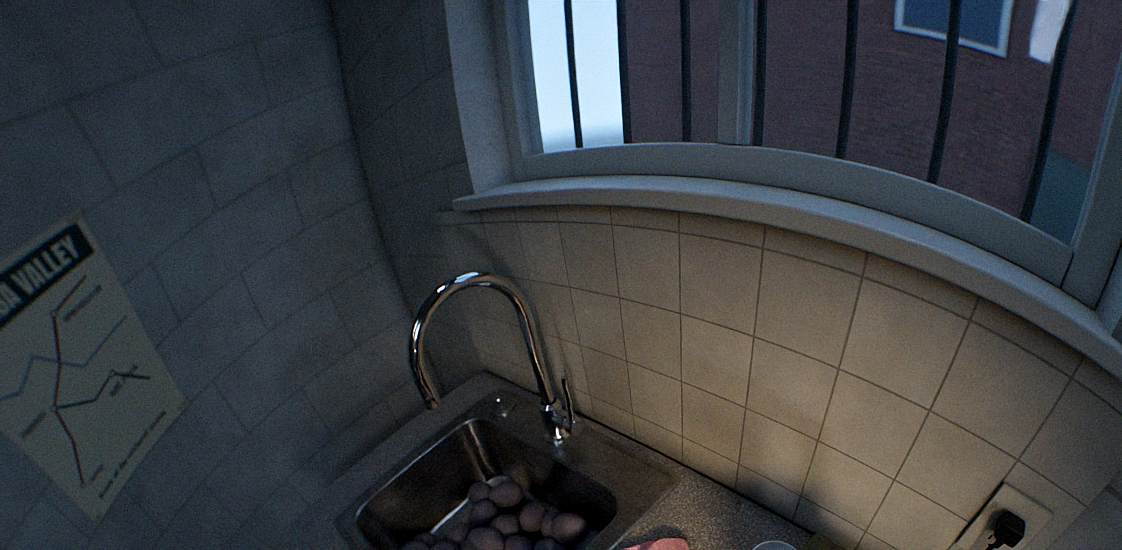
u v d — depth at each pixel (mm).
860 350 373
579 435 755
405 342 1024
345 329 835
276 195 417
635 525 633
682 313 476
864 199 315
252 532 837
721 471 660
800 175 331
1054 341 234
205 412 565
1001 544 380
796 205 284
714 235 369
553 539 765
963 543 440
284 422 807
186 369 457
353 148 498
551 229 478
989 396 313
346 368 903
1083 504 301
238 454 711
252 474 776
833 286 340
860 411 425
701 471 693
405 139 441
